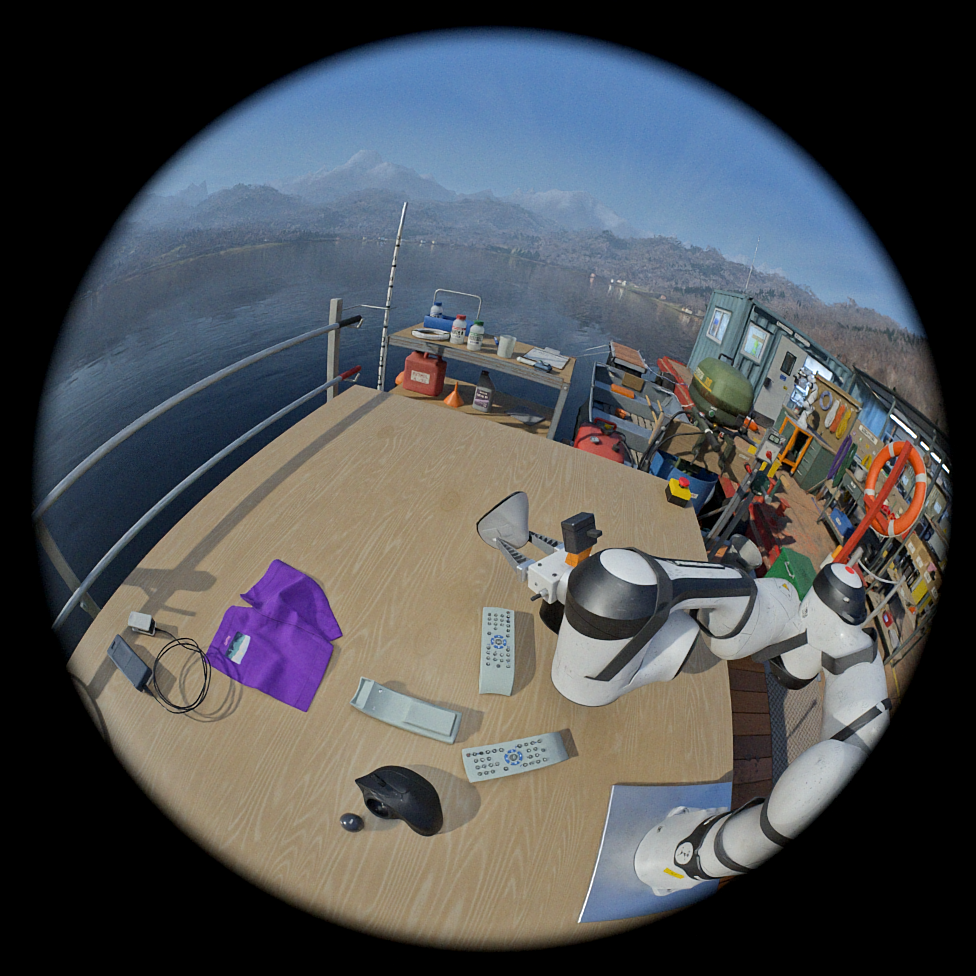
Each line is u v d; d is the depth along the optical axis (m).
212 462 0.845
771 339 5.154
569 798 0.380
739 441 4.614
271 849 0.205
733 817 0.208
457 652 0.570
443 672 0.535
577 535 0.440
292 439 0.941
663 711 0.517
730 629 0.338
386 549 0.716
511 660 0.550
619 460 1.779
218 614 0.485
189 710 0.309
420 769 0.392
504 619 0.614
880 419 4.604
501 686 0.518
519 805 0.366
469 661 0.561
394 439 1.040
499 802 0.368
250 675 0.422
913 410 2.547
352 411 1.126
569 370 1.822
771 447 1.391
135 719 0.246
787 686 0.346
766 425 5.961
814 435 3.712
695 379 1.627
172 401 0.620
